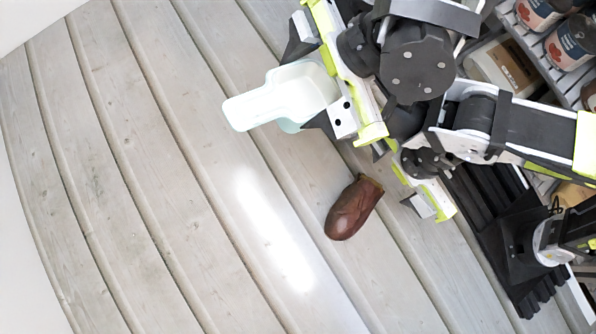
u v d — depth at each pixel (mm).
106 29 766
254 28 776
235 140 711
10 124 699
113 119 711
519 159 312
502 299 652
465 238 681
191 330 619
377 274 659
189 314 626
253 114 392
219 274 647
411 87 276
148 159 694
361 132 361
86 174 680
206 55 755
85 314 611
